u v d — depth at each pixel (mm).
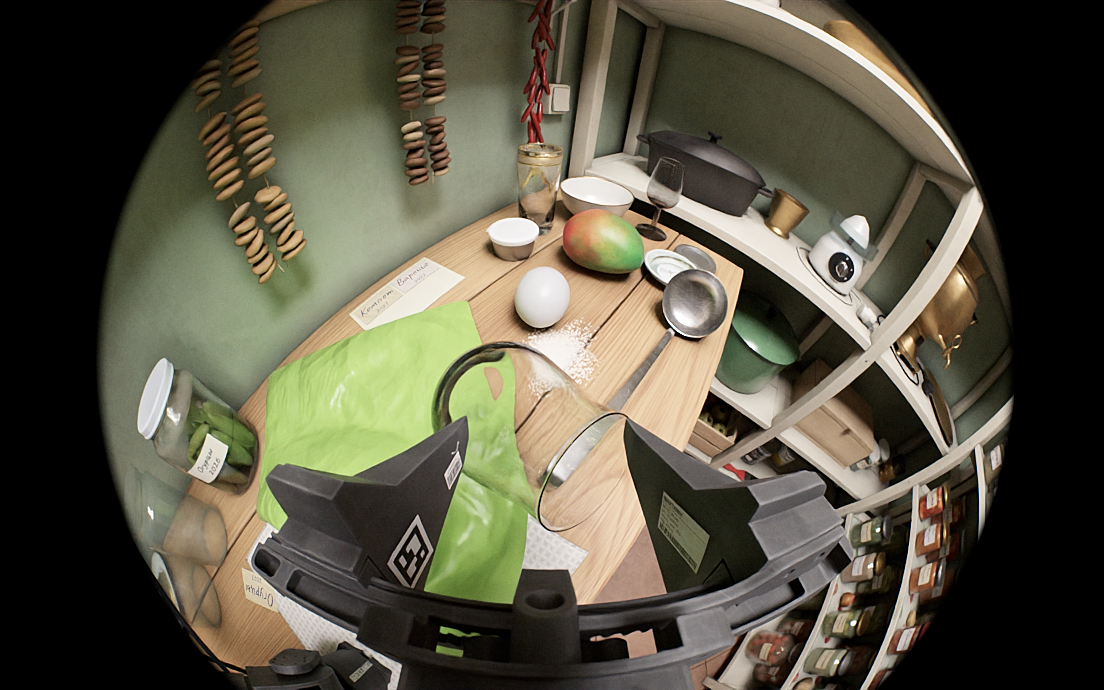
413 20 115
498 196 491
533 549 205
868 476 578
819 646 262
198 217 89
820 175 422
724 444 917
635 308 379
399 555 61
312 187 206
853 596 307
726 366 730
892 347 375
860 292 495
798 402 606
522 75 322
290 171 169
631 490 243
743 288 826
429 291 365
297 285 257
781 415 670
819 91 251
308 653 62
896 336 291
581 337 341
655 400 300
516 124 399
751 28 178
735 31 228
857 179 339
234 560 113
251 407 230
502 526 209
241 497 163
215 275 141
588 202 426
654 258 434
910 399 300
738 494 51
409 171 275
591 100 429
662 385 312
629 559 871
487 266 403
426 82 199
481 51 237
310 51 79
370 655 116
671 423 285
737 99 433
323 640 107
